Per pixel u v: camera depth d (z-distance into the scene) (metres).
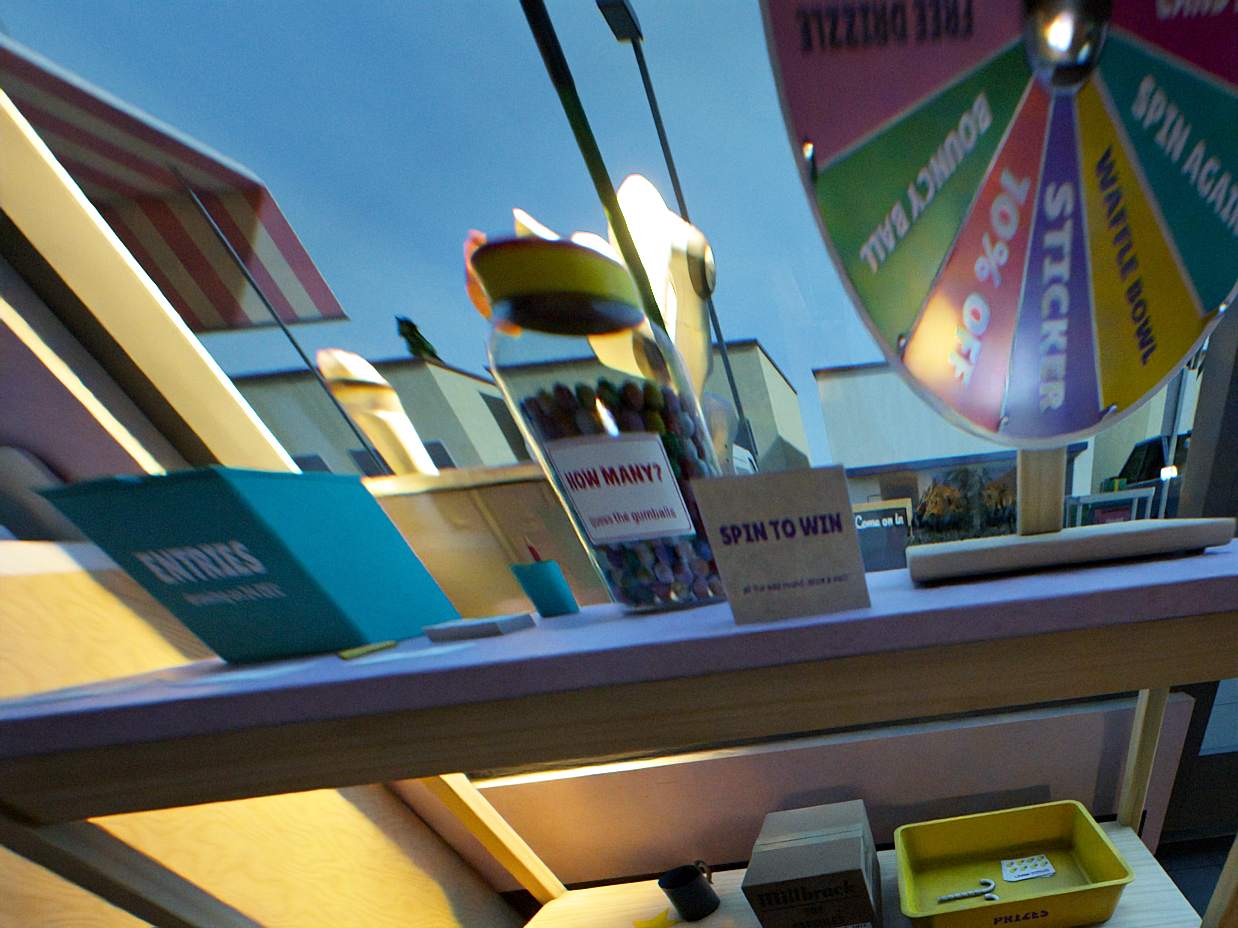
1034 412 0.515
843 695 0.459
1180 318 0.479
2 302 0.568
